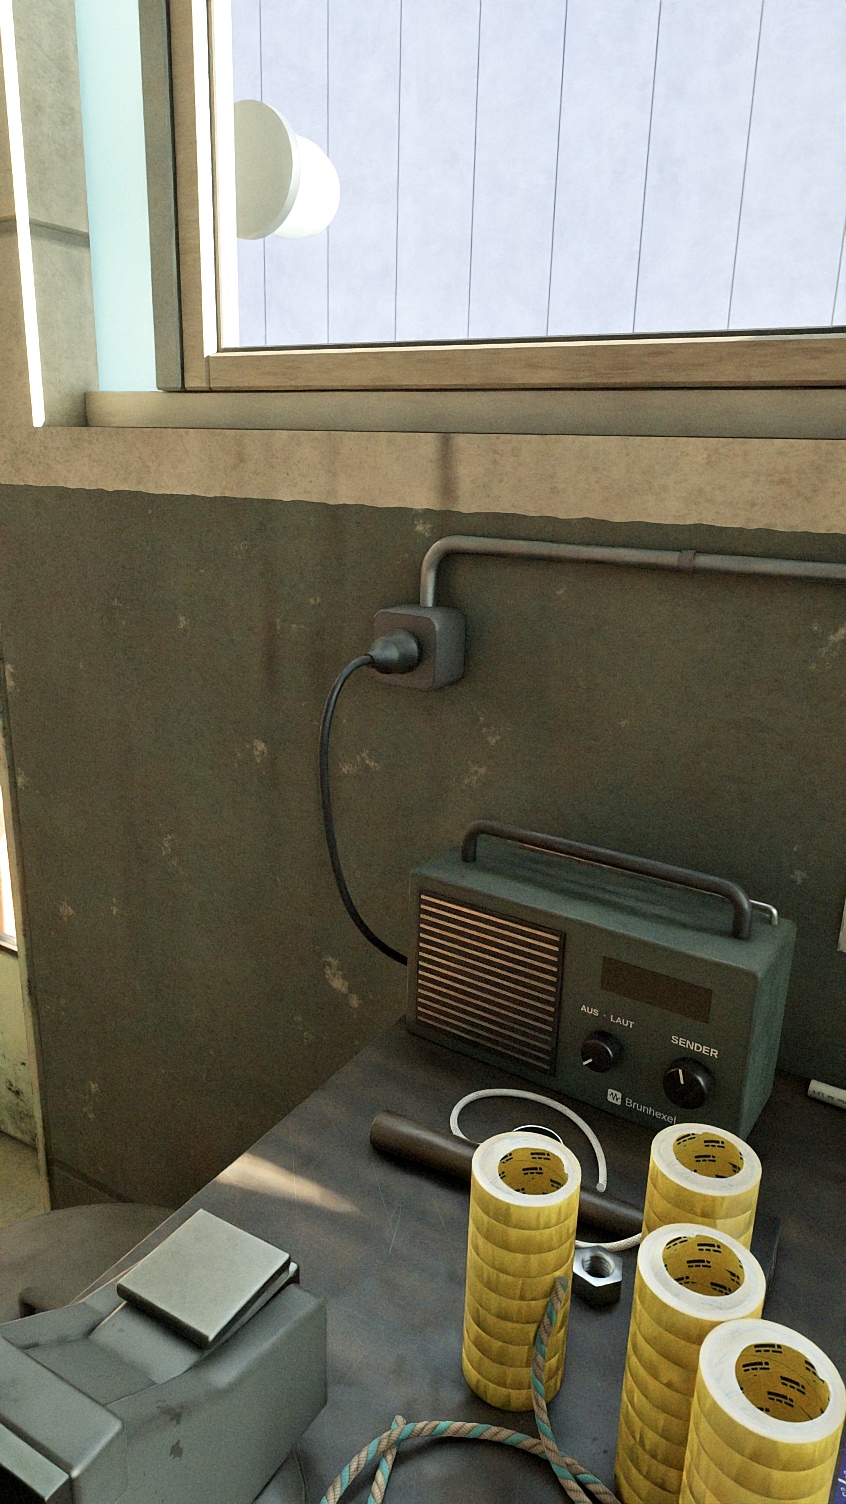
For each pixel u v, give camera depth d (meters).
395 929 1.108
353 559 1.019
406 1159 0.735
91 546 1.209
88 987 1.426
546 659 0.935
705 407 0.885
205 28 1.055
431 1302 0.611
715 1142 0.564
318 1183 0.708
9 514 1.271
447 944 0.840
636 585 0.874
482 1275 0.529
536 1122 0.780
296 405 1.104
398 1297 0.614
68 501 1.210
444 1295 0.617
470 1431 0.525
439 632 0.928
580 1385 0.560
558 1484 0.505
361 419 1.066
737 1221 0.522
